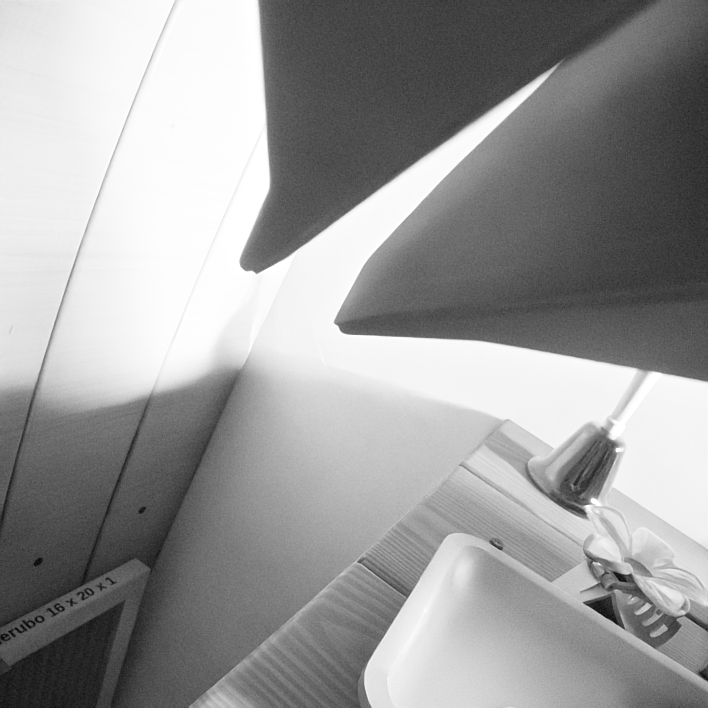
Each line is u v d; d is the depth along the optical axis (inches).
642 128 2.11
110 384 17.02
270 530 23.67
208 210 16.36
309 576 23.18
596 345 2.17
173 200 15.00
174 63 12.48
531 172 2.59
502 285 2.33
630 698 8.75
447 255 2.81
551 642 9.16
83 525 19.81
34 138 10.77
